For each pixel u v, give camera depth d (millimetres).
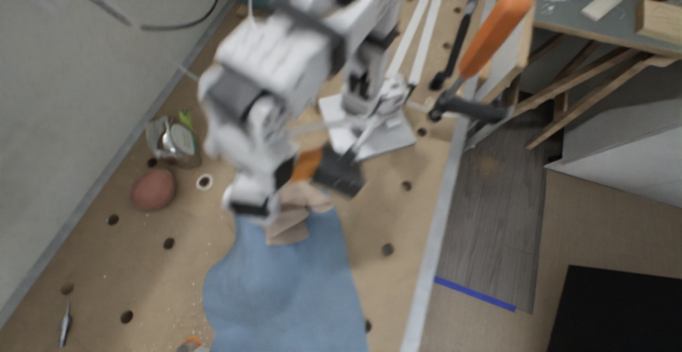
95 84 350
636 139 875
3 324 323
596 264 1132
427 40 472
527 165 1304
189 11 452
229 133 134
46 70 298
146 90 424
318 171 151
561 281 1111
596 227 1188
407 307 319
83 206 376
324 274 324
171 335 315
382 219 359
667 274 1111
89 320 322
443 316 1075
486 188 1267
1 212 302
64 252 353
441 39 473
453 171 382
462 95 429
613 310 872
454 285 1115
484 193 1258
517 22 190
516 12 182
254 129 112
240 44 113
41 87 299
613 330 842
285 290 282
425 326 1064
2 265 319
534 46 1187
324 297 321
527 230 1191
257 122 108
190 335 314
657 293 784
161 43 422
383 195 371
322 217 331
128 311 333
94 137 372
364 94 267
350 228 355
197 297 329
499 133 1372
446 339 1046
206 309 292
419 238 348
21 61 276
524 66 349
